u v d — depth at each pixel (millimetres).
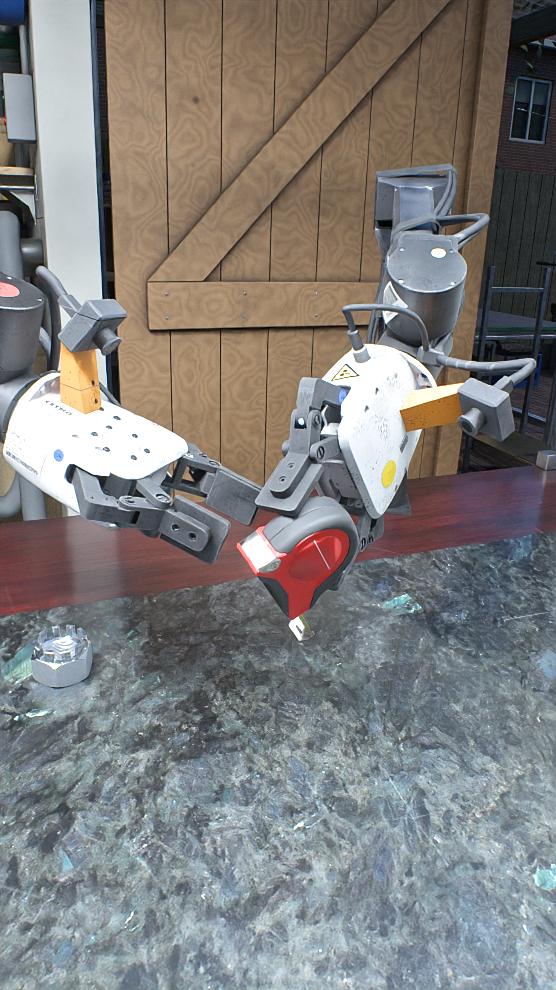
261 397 1616
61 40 1217
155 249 1408
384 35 1408
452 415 496
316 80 1408
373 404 468
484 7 1480
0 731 508
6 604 683
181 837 424
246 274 1499
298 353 1612
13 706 536
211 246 1429
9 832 422
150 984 336
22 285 471
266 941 361
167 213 1398
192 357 1518
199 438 1592
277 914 376
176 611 681
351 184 1516
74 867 400
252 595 715
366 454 470
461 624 673
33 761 481
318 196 1498
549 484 1073
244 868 404
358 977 343
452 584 751
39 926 363
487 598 723
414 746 508
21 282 474
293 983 339
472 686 579
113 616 668
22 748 492
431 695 566
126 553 801
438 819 443
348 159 1494
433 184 737
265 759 491
